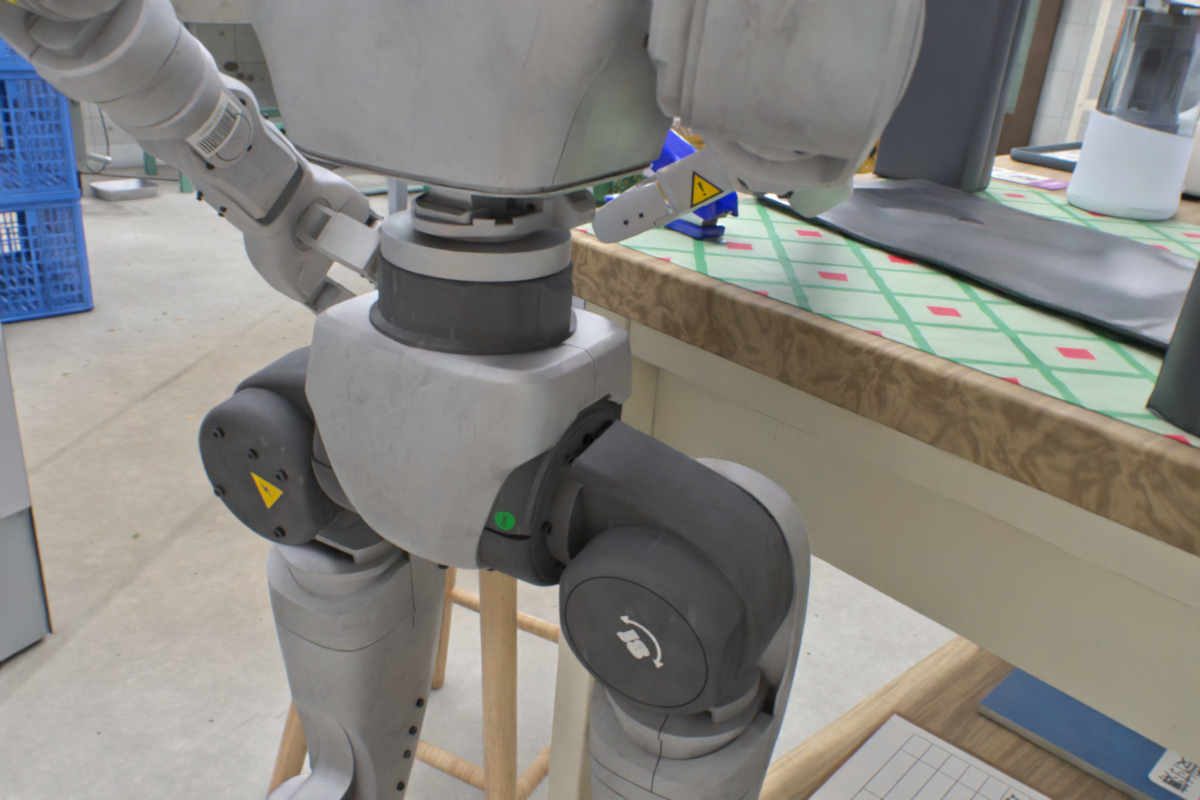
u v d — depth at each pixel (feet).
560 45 1.137
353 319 1.527
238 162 1.872
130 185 12.406
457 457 1.428
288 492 1.750
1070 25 14.924
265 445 1.718
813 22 0.868
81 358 7.647
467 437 1.412
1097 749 3.545
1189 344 1.373
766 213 2.456
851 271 2.034
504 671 3.130
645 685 1.491
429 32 1.208
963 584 1.878
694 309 1.912
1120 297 1.964
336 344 1.504
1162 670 1.640
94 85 1.555
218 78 1.734
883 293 1.909
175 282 9.410
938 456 1.726
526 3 1.130
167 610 4.936
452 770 3.294
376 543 1.973
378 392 1.470
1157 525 1.370
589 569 1.436
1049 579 1.750
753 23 0.883
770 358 1.802
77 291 8.425
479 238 1.441
